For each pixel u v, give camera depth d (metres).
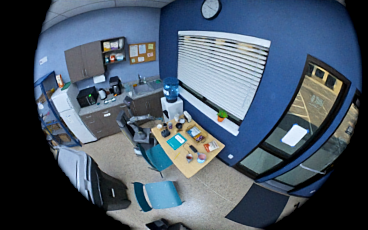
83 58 0.794
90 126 0.893
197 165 0.827
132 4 1.241
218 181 0.967
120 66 1.675
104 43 1.107
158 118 1.251
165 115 1.717
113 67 1.554
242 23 0.734
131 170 0.863
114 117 1.347
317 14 0.185
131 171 0.844
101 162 0.638
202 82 1.393
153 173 0.976
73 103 0.615
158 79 2.450
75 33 0.583
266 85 0.706
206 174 1.116
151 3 1.414
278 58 0.583
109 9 1.000
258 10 0.583
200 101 1.545
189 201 0.576
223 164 1.308
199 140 1.170
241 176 1.000
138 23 1.618
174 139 1.146
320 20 0.183
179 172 1.114
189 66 1.499
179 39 1.579
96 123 1.018
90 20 0.775
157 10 1.775
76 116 0.621
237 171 1.122
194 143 1.134
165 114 1.718
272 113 0.684
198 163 0.854
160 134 1.187
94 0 0.471
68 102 0.483
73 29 0.502
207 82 1.314
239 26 0.765
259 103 0.780
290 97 0.542
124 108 1.494
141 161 1.126
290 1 0.336
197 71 1.422
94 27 0.918
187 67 1.563
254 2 0.577
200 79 1.391
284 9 0.411
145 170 0.980
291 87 0.530
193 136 1.217
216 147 1.061
